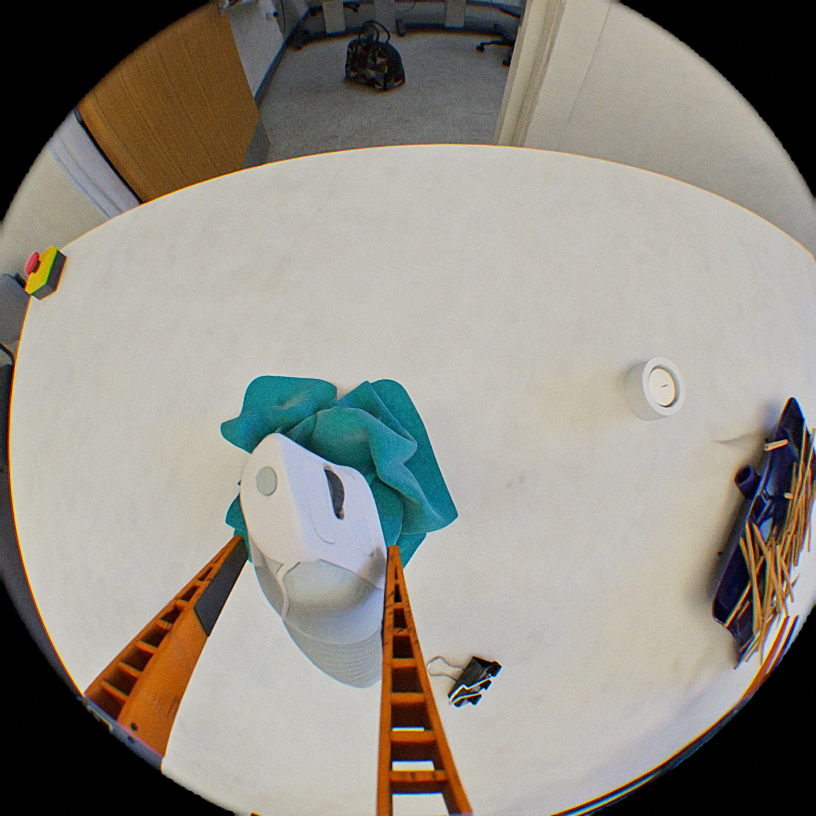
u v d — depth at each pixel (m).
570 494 0.313
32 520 0.285
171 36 0.328
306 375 0.332
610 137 0.523
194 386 0.329
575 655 0.280
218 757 0.232
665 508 0.310
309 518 0.116
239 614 0.285
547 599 0.293
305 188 0.378
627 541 0.304
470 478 0.316
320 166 0.386
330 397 0.325
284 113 1.483
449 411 0.327
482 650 0.283
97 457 0.311
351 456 0.307
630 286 0.358
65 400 0.323
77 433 0.315
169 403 0.325
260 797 0.212
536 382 0.334
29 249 0.463
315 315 0.344
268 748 0.247
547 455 0.320
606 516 0.309
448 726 0.263
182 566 0.292
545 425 0.326
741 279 0.373
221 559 0.130
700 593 0.288
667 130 0.454
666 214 0.387
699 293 0.362
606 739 0.248
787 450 0.309
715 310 0.358
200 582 0.113
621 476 0.317
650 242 0.373
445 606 0.293
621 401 0.331
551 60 0.354
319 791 0.230
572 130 0.525
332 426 0.280
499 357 0.338
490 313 0.346
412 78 1.556
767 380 0.341
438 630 0.288
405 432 0.312
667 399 0.303
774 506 0.294
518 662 0.280
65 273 0.363
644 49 0.256
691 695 0.252
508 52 1.699
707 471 0.317
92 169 0.416
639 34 0.217
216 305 0.346
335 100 1.501
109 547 0.290
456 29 1.738
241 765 0.233
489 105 1.502
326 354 0.336
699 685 0.255
